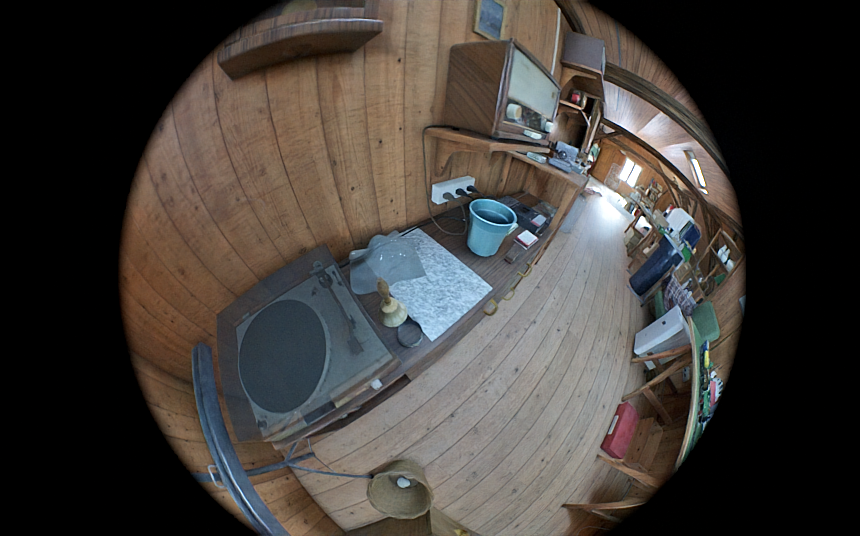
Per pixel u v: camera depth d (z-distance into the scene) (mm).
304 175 325
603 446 448
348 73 206
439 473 540
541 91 307
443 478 519
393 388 703
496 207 596
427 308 483
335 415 288
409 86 314
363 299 490
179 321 156
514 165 943
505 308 1193
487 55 198
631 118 1470
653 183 3222
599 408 667
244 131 150
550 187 1111
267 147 215
